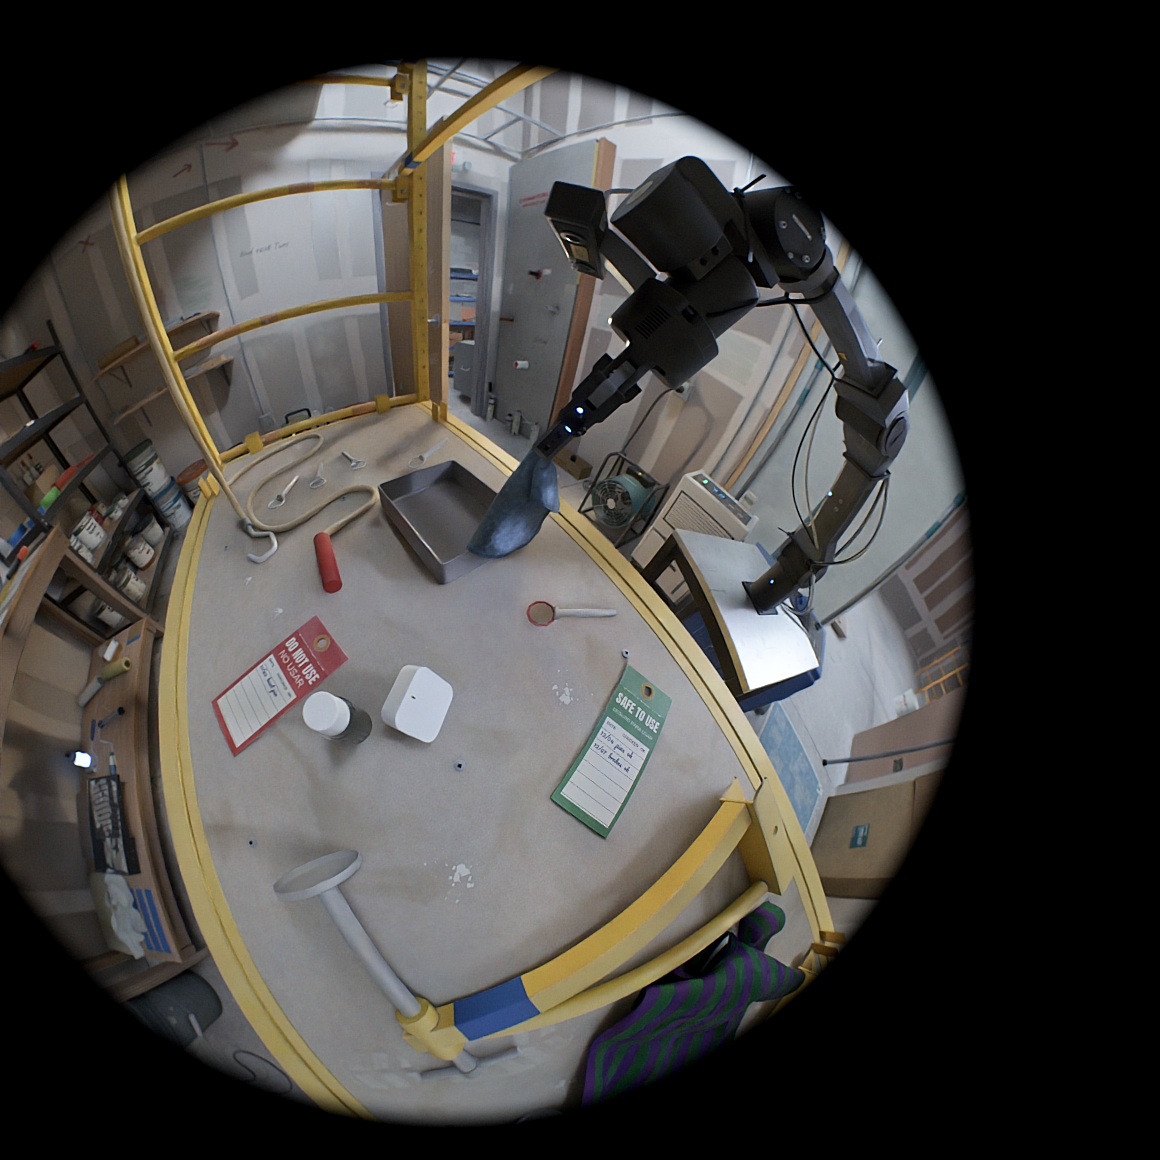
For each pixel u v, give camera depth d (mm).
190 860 131
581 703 261
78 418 602
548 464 234
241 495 477
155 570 1177
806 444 513
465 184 664
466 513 421
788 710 808
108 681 686
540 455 227
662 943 93
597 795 203
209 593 331
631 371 123
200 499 482
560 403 1725
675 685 265
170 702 231
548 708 259
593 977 73
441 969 108
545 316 1347
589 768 219
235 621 306
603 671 281
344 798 205
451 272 2216
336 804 201
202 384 1134
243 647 286
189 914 338
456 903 151
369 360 1664
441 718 240
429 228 646
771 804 117
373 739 240
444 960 114
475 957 116
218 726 228
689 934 89
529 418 2069
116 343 515
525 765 227
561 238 83
